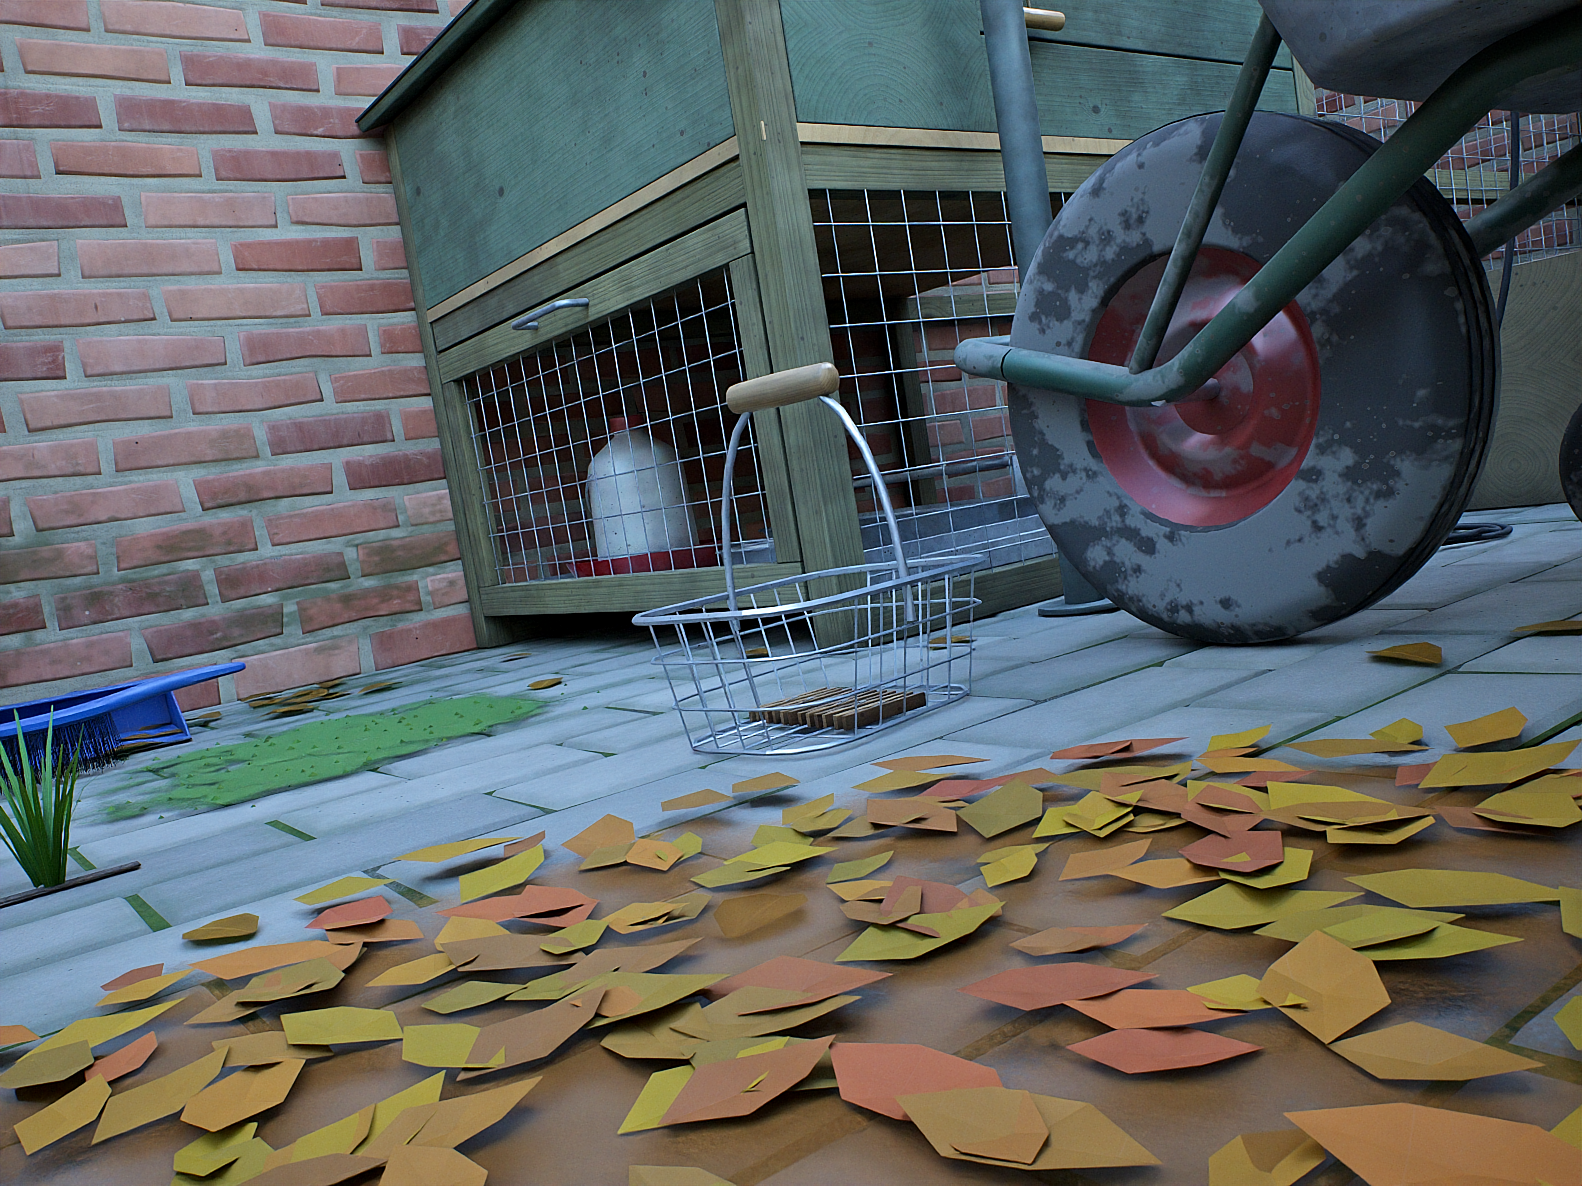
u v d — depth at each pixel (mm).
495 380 2032
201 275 1778
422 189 1847
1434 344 790
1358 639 909
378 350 1924
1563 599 939
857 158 1285
